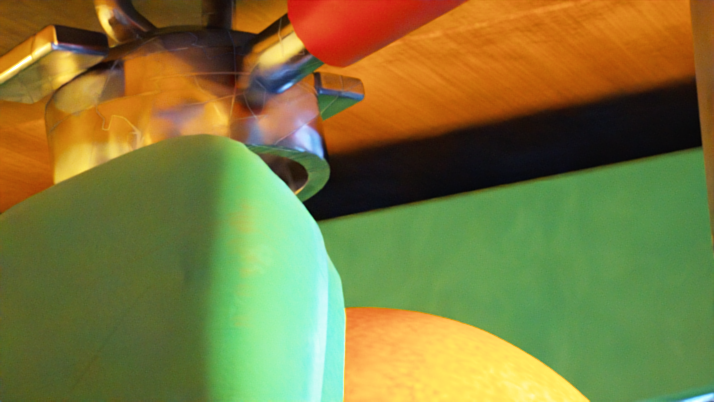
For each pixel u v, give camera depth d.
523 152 0.776
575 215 0.657
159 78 0.502
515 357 0.147
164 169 0.130
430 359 0.141
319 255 0.128
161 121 0.499
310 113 0.521
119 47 0.510
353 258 0.684
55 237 0.132
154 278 0.123
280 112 0.509
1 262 0.133
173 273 0.123
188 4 0.576
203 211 0.125
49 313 0.127
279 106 0.510
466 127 0.733
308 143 0.515
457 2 0.471
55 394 0.122
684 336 0.637
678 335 0.638
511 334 0.658
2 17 0.570
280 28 0.500
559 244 0.657
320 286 0.126
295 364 0.119
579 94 0.706
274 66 0.503
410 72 0.661
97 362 0.122
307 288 0.124
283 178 0.549
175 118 0.499
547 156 0.786
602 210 0.654
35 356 0.125
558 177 0.662
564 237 0.657
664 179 0.648
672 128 0.764
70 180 0.136
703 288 0.637
